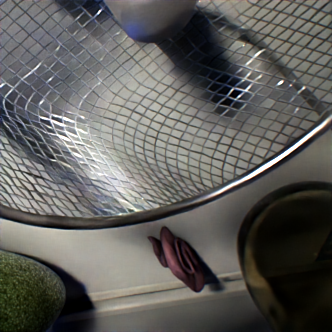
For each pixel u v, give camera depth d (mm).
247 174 294
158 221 456
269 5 357
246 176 294
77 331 523
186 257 450
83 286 486
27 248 446
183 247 458
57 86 364
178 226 464
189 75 378
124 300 516
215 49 369
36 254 452
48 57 339
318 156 446
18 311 383
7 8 327
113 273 484
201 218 463
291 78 318
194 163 426
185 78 379
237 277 517
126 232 456
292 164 445
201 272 463
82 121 384
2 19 319
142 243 468
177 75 376
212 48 348
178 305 527
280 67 325
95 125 388
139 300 517
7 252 417
